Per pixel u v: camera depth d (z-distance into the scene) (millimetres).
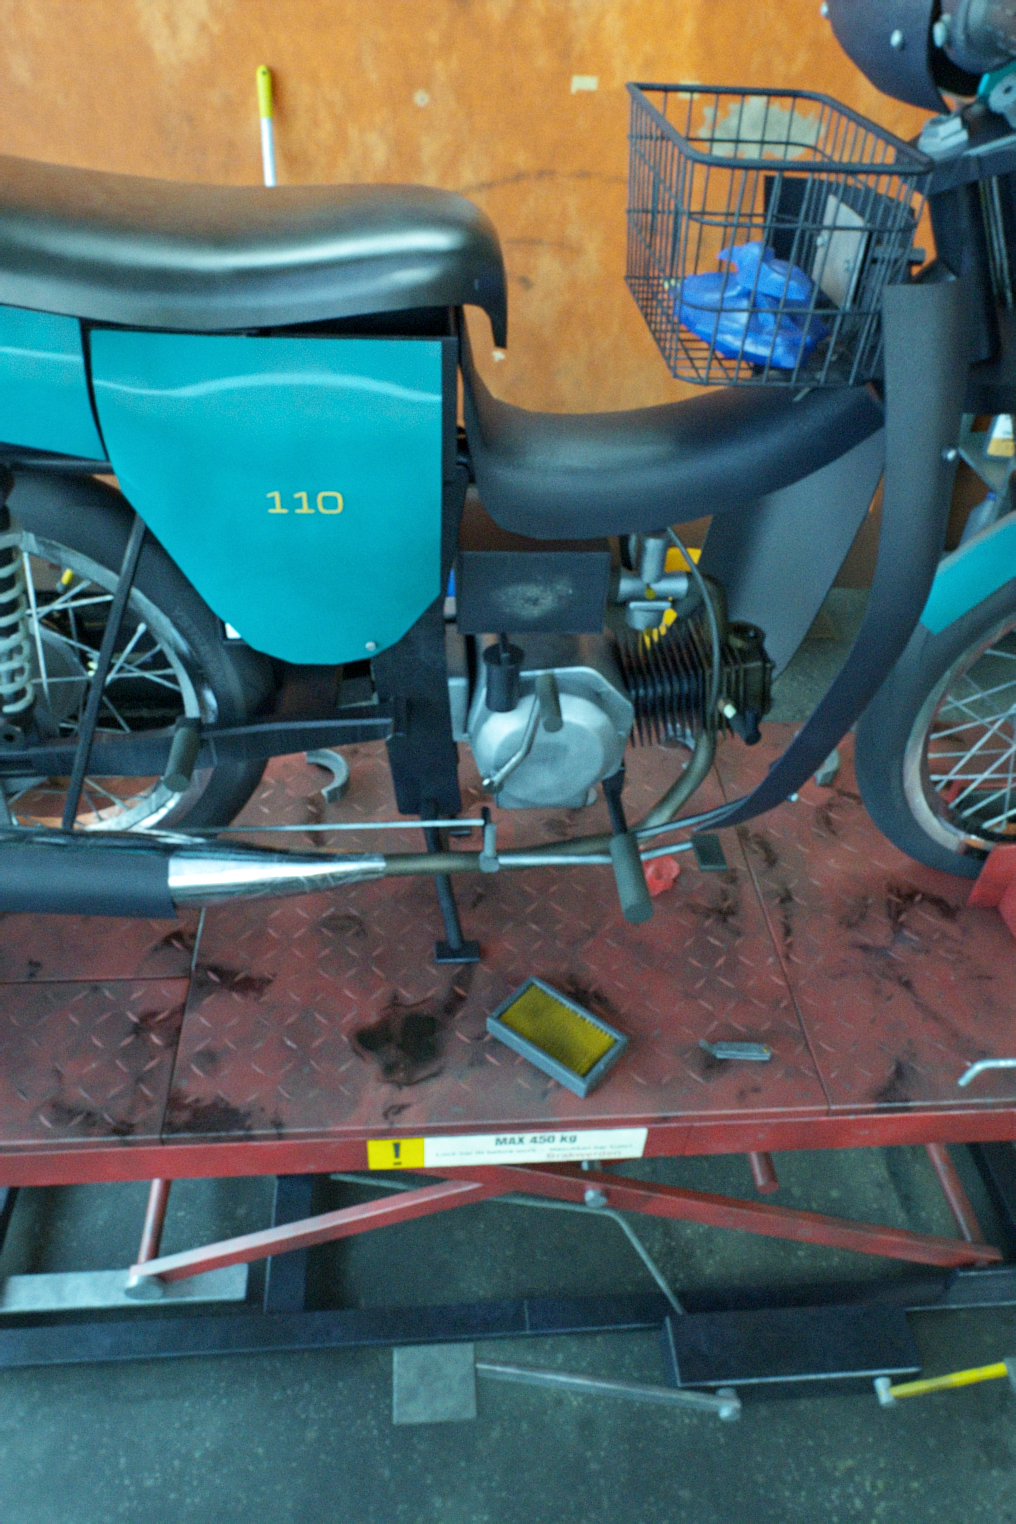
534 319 2800
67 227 791
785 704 2925
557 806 1253
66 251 778
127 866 1048
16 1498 1457
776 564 1292
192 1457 1505
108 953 1291
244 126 2471
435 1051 1207
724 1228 1796
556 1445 1539
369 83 2436
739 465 977
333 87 2435
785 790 1090
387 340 868
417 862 1190
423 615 1076
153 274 781
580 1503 1487
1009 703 2982
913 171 749
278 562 945
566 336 2835
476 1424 1554
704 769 1266
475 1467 1513
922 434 836
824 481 1214
